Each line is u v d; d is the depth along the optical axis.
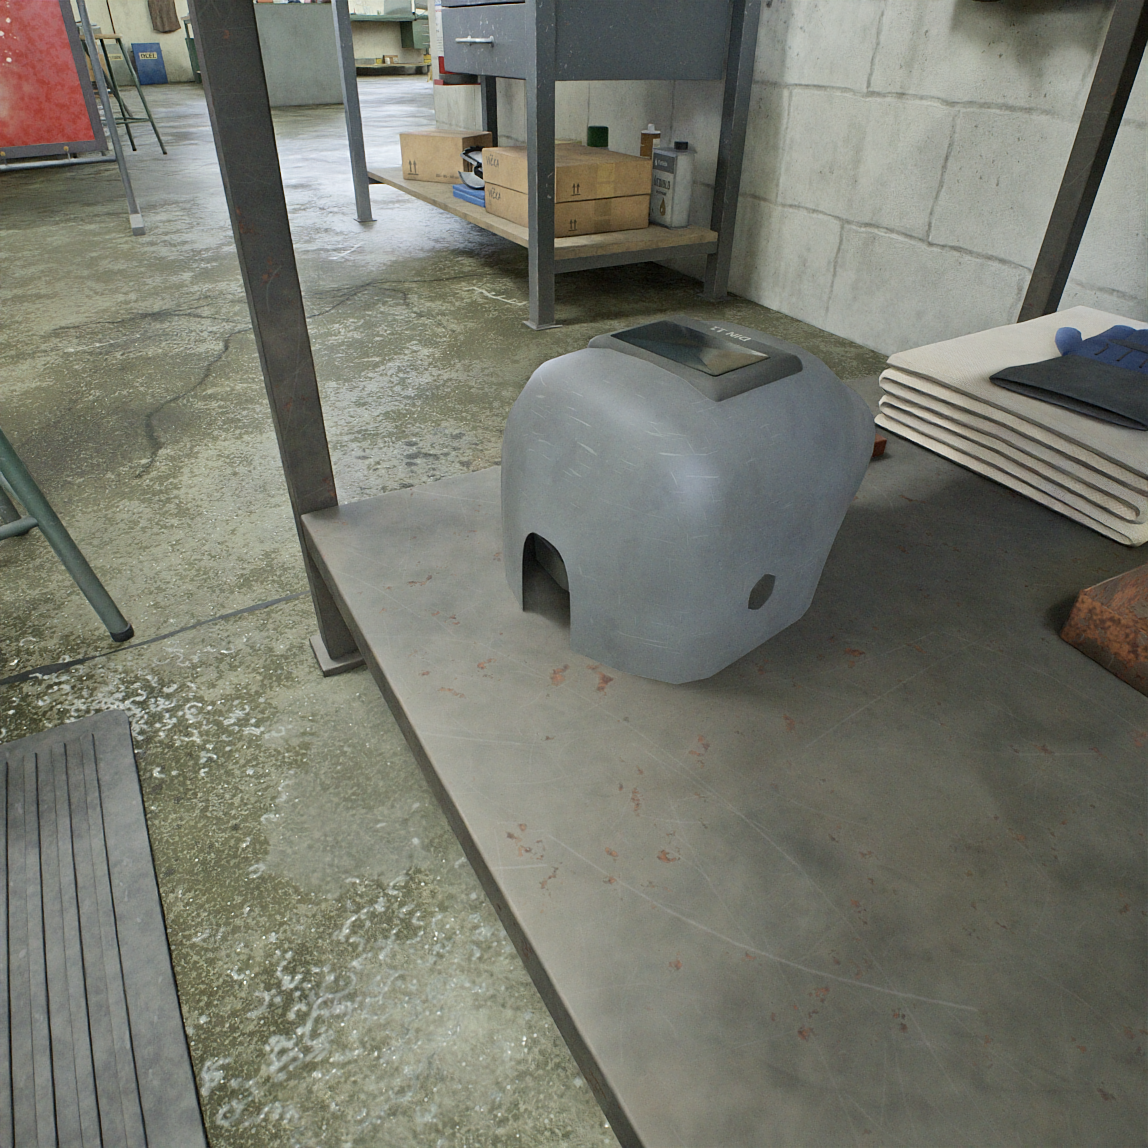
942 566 0.673
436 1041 0.534
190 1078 0.504
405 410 1.412
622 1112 0.330
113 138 2.634
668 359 0.529
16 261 2.338
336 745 0.757
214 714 0.787
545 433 0.540
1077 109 1.214
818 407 0.533
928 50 1.403
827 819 0.455
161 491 1.161
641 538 0.496
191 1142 0.473
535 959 0.390
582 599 0.543
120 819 0.674
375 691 0.819
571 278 2.166
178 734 0.764
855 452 0.578
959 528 0.725
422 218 2.839
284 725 0.777
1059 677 0.557
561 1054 0.528
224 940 0.591
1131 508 0.695
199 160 4.172
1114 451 0.691
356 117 2.600
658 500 0.482
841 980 0.376
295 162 4.063
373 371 1.569
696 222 2.114
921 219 1.522
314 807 0.696
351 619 0.620
